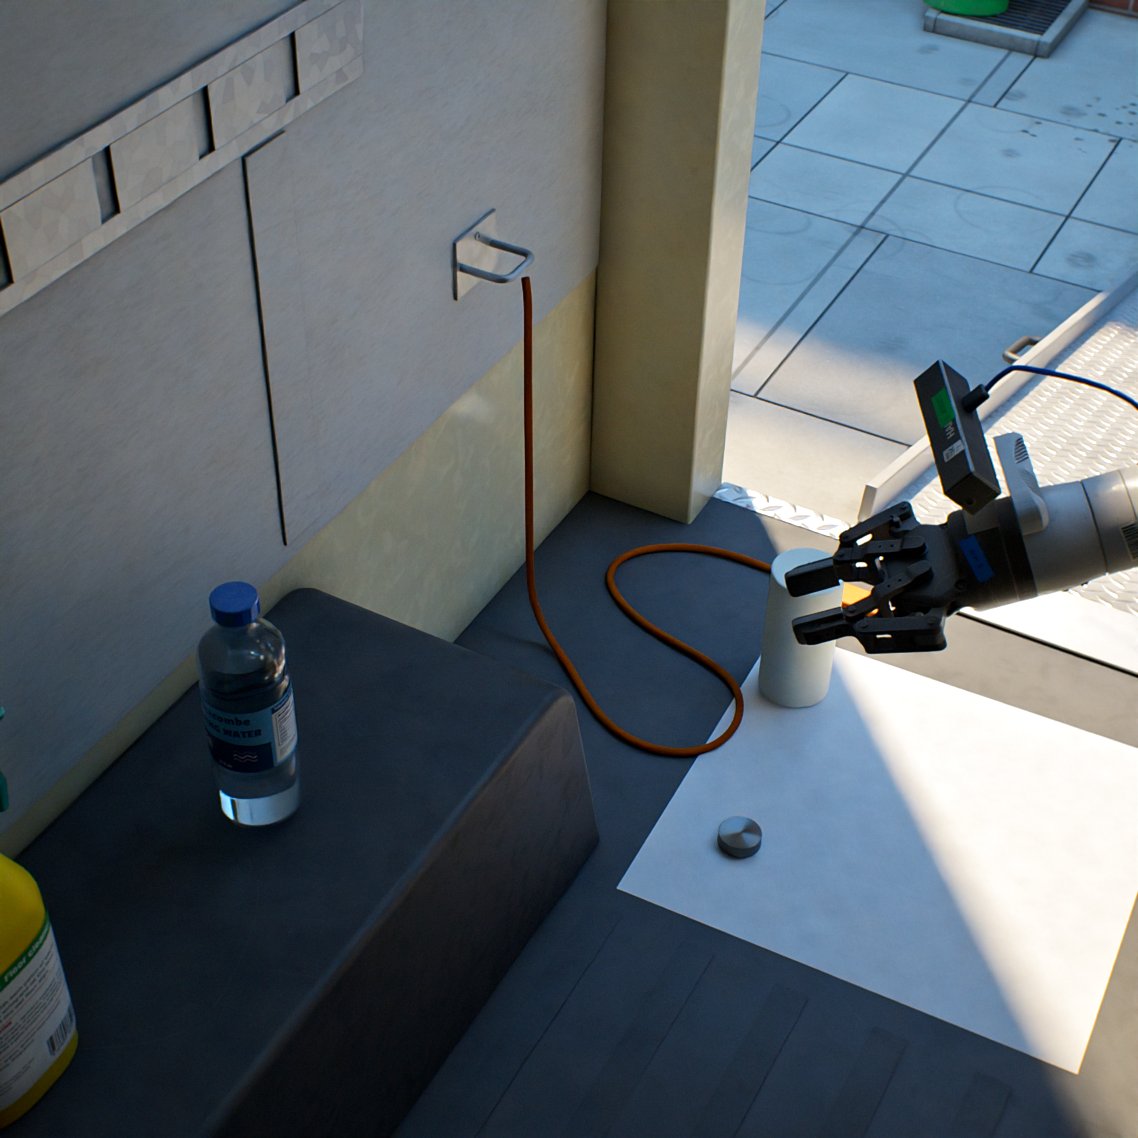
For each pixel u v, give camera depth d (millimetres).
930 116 4108
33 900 1069
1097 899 1624
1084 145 4008
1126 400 1204
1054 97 4193
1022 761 1754
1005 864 1654
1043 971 1562
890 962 1567
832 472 3068
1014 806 1709
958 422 1183
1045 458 2361
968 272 3580
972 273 3577
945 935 1590
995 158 3955
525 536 1800
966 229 3713
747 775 1735
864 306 3477
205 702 1239
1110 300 3181
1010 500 1257
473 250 1614
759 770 1740
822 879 1637
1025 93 4207
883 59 4337
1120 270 3593
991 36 4387
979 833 1682
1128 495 1226
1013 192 3837
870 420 3186
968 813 1701
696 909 1609
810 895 1623
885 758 1755
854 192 3828
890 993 1542
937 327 3423
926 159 3947
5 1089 1105
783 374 3293
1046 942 1586
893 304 3484
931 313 3461
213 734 1256
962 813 1701
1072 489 1245
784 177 3875
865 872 1644
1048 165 3933
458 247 1587
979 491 1155
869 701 1815
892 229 3709
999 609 1918
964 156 3960
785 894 1623
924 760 1753
